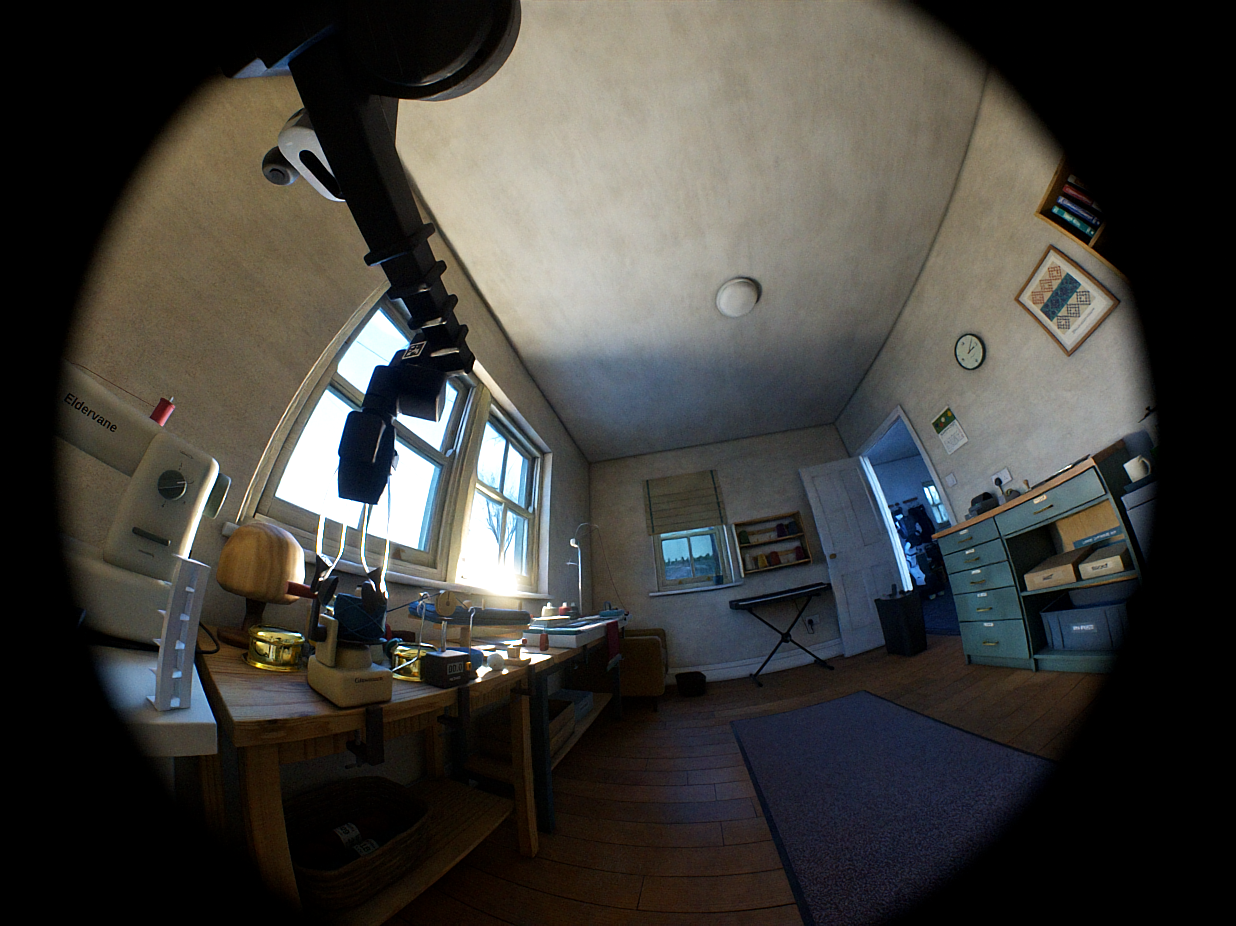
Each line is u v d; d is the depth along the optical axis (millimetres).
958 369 1078
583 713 1226
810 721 961
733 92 592
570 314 1741
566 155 897
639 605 2639
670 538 2996
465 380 1559
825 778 508
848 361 2042
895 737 529
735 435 3153
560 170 961
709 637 2314
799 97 534
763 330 1843
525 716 623
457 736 699
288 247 425
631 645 1839
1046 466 501
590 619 1536
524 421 2034
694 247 1336
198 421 261
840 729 778
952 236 755
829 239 1155
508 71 520
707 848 365
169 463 120
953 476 1246
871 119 492
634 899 219
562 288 1566
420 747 590
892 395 1845
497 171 924
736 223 1182
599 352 2049
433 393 289
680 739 1136
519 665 586
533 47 442
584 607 2517
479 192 1001
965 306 876
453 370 338
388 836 207
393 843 175
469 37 55
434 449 1218
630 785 761
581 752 1066
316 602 240
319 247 528
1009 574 537
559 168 951
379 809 285
